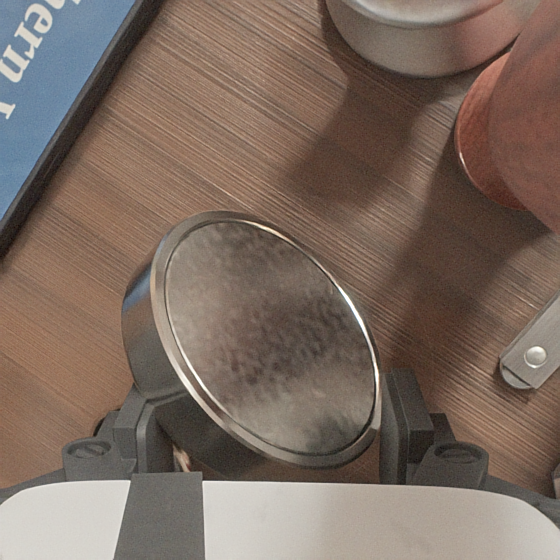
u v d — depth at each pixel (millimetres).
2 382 290
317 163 242
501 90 91
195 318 203
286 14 234
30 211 269
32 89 246
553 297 234
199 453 201
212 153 250
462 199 234
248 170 248
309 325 226
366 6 163
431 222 238
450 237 238
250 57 240
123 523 132
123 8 233
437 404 251
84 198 264
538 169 64
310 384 215
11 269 278
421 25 162
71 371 281
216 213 225
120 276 268
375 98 234
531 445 247
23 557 129
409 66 221
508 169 93
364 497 143
